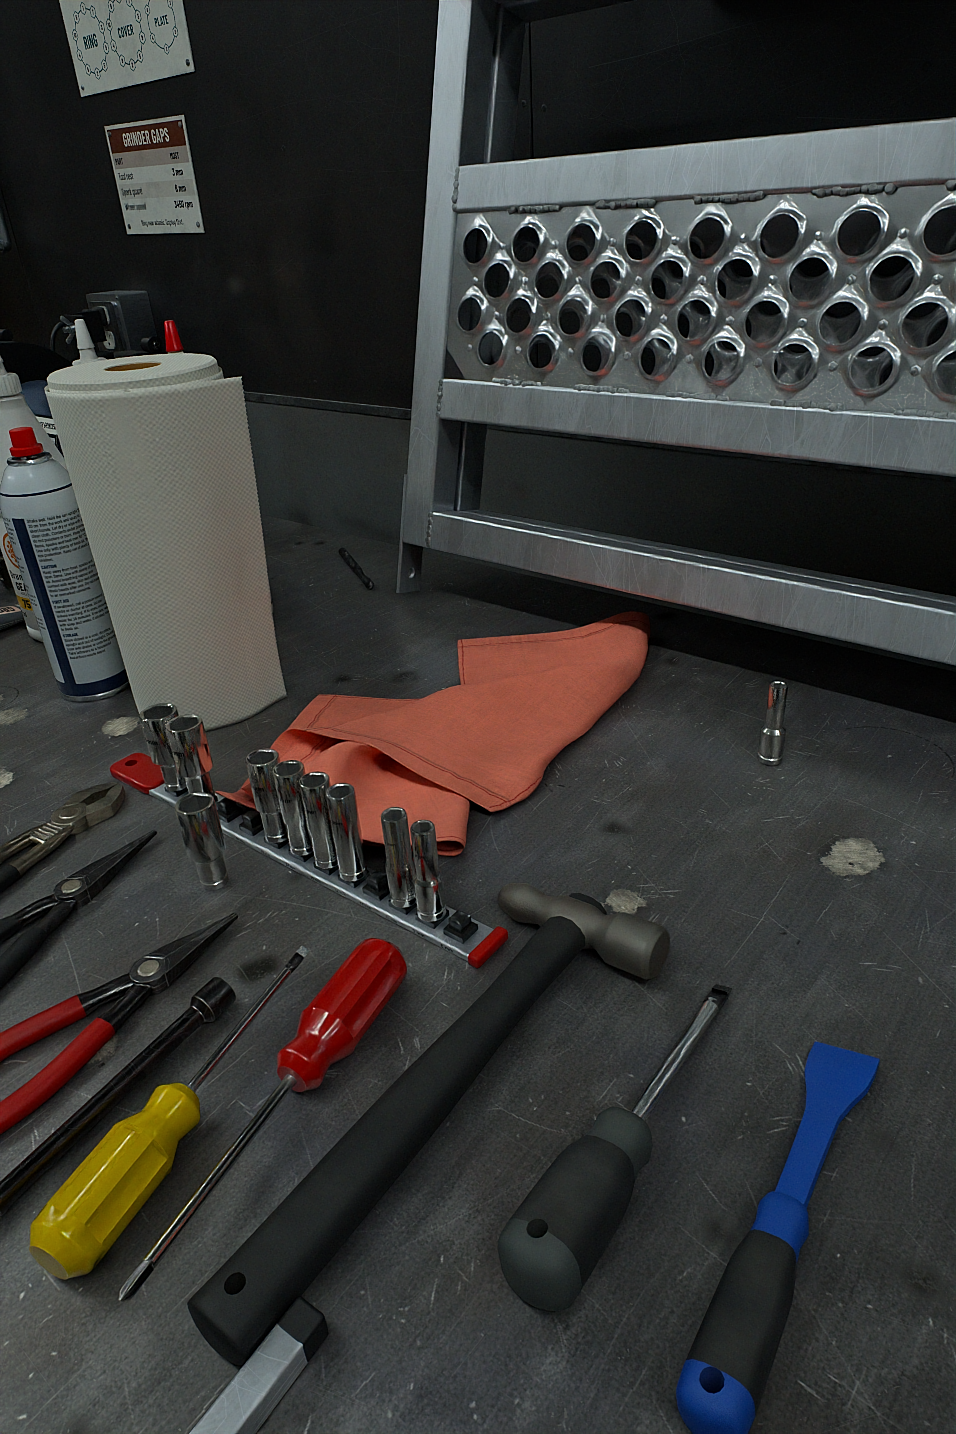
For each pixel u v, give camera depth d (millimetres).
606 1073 440
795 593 707
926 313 826
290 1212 363
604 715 740
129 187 1447
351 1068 452
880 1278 351
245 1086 446
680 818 613
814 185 641
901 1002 466
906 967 487
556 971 479
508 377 838
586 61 922
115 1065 462
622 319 1015
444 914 529
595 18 899
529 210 787
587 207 756
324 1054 435
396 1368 334
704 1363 308
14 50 1488
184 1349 344
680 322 974
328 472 1437
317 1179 375
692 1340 336
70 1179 376
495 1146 410
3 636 962
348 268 1235
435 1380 330
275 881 582
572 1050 453
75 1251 356
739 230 683
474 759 669
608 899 548
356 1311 352
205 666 729
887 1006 465
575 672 737
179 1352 343
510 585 1000
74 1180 375
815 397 673
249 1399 316
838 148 627
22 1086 442
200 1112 435
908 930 510
